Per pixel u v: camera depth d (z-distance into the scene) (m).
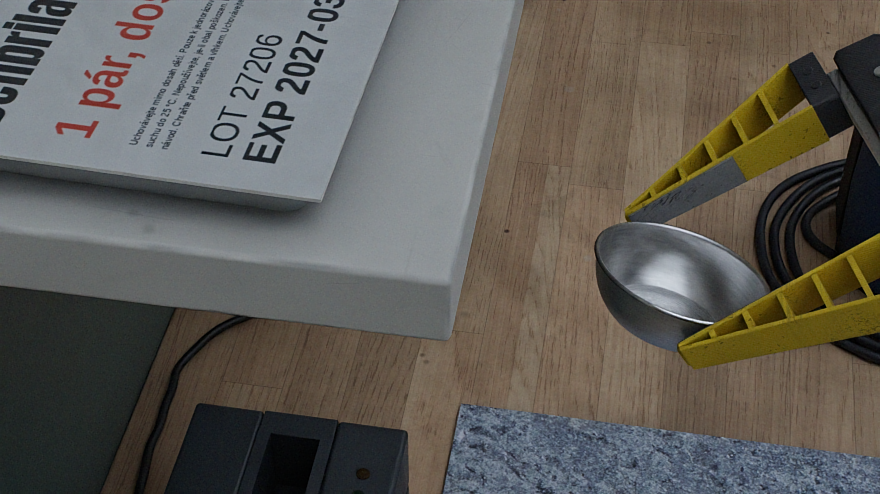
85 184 0.452
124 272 0.442
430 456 0.990
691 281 0.698
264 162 0.438
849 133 1.230
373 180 0.454
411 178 0.454
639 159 1.206
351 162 0.460
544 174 1.192
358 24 0.487
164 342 1.062
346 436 0.905
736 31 1.331
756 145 0.677
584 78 1.282
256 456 0.894
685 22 1.341
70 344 0.885
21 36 0.482
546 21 1.341
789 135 0.676
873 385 1.035
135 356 1.011
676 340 0.640
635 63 1.297
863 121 0.656
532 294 1.097
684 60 1.300
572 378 1.039
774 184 1.185
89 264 0.442
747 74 1.286
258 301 0.441
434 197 0.448
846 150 1.215
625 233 0.689
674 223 1.152
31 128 0.449
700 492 0.966
